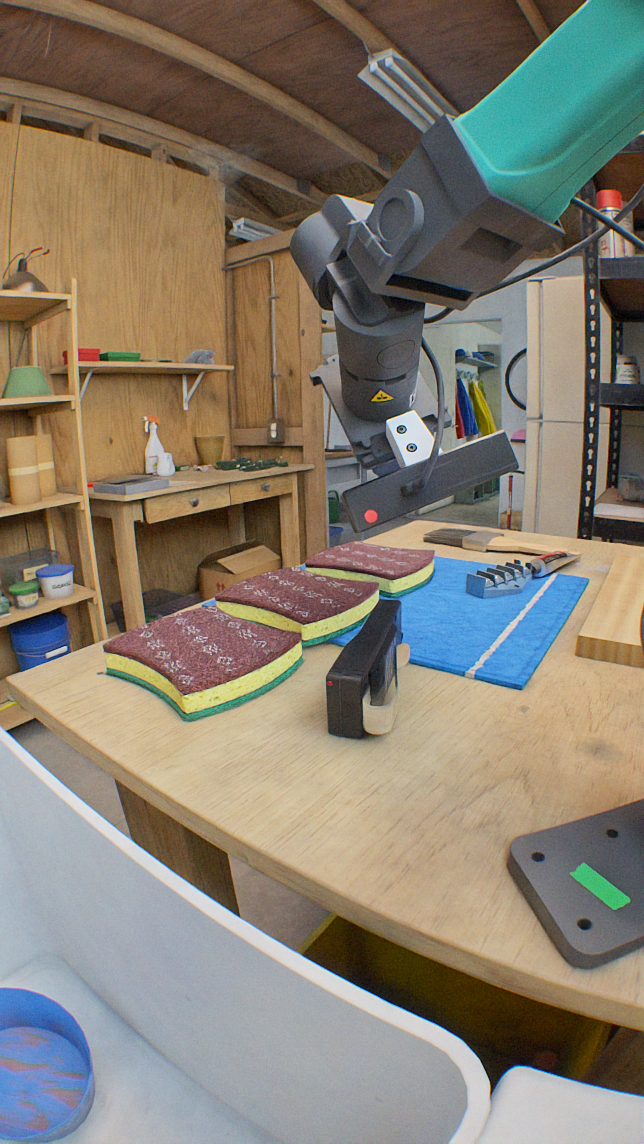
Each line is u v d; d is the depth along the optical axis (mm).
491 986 621
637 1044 175
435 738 313
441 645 434
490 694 361
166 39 1362
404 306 297
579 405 1731
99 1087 292
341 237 301
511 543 730
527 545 717
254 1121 275
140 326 2265
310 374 417
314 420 2527
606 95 157
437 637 450
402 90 1712
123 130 1919
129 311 2198
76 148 1756
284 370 2607
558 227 240
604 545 766
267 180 2758
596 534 1212
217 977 221
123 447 2311
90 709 344
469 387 6933
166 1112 281
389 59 1504
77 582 2129
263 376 2692
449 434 6229
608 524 1190
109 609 2365
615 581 536
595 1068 217
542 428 1829
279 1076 220
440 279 270
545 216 231
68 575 1801
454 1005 665
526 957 162
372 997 167
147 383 2360
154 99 1841
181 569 2709
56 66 1406
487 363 6626
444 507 6318
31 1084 273
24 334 1812
